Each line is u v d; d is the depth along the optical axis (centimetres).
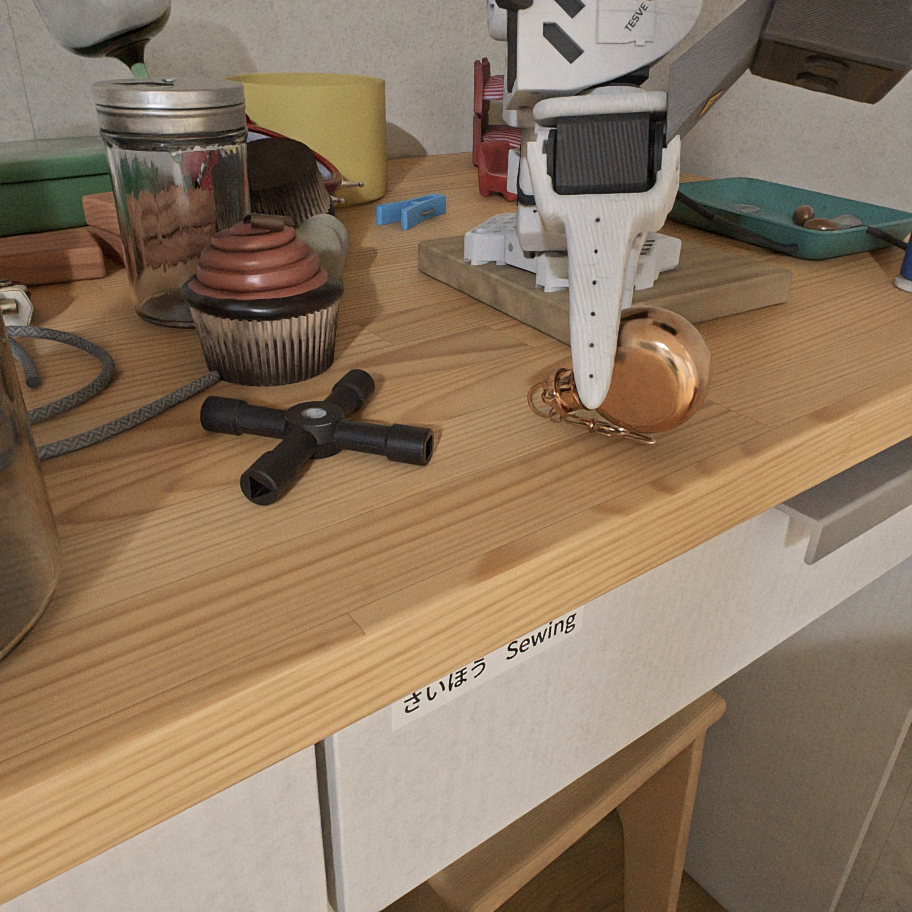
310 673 19.8
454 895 57.8
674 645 36.4
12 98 61.8
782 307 43.9
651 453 29.2
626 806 86.5
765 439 30.3
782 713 86.5
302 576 22.5
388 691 21.9
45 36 61.5
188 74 68.5
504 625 23.9
